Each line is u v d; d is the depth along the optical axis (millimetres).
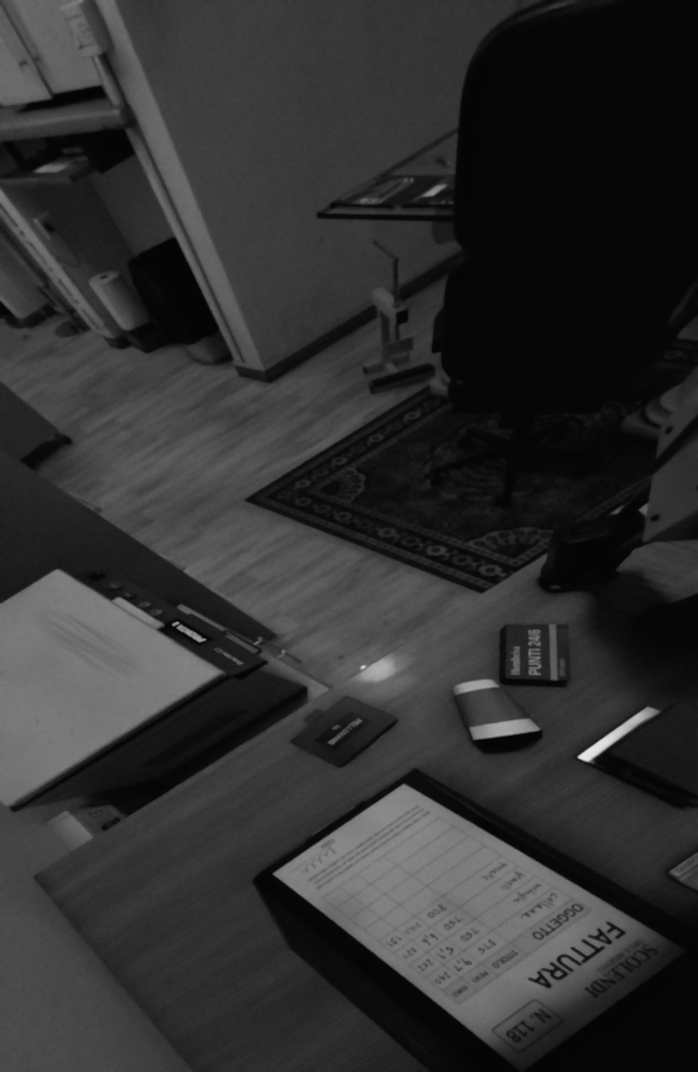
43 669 512
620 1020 295
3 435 2059
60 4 1099
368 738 408
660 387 1540
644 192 594
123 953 395
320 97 1324
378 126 1465
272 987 357
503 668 398
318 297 1870
